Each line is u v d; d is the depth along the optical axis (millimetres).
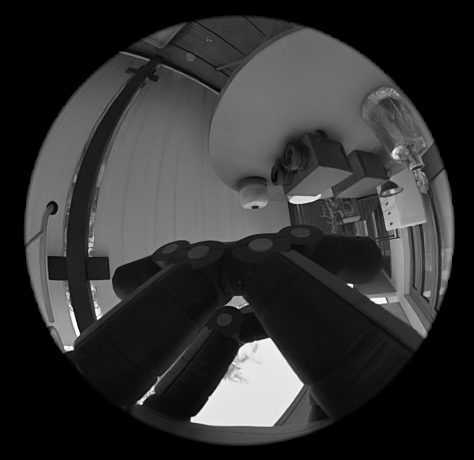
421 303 905
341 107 115
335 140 185
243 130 176
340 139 180
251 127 171
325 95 104
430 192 733
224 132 177
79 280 138
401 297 1619
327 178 205
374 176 189
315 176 200
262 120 158
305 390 867
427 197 811
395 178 942
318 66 68
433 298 612
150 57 247
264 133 184
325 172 186
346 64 54
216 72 437
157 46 196
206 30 195
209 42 261
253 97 120
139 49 188
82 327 115
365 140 166
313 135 178
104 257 188
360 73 56
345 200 1542
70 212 140
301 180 217
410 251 1555
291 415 569
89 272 160
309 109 131
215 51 314
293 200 386
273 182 265
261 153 235
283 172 235
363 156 196
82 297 135
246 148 219
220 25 178
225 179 324
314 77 83
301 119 151
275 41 51
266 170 297
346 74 66
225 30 206
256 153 234
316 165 173
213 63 381
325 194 463
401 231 1755
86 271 157
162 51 247
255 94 116
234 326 53
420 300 959
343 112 123
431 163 539
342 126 149
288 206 817
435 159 445
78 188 152
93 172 175
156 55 252
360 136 160
